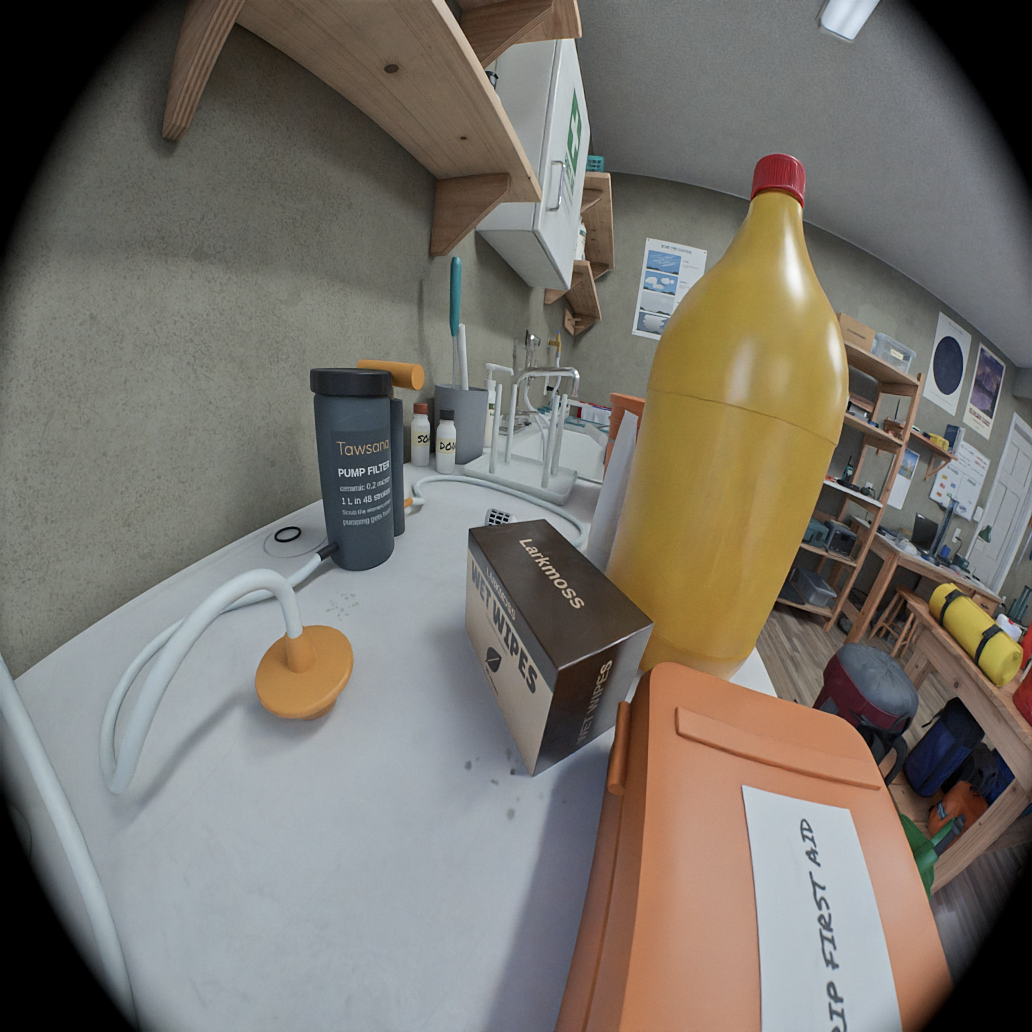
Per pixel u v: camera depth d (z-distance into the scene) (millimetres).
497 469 610
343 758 141
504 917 98
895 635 1517
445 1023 62
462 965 81
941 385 1273
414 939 85
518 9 297
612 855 91
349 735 153
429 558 319
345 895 91
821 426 134
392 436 302
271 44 132
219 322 215
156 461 185
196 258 172
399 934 85
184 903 57
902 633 1458
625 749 121
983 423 1138
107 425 134
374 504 267
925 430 1429
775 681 1387
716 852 70
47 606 92
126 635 139
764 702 121
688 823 78
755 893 58
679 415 178
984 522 1347
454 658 217
